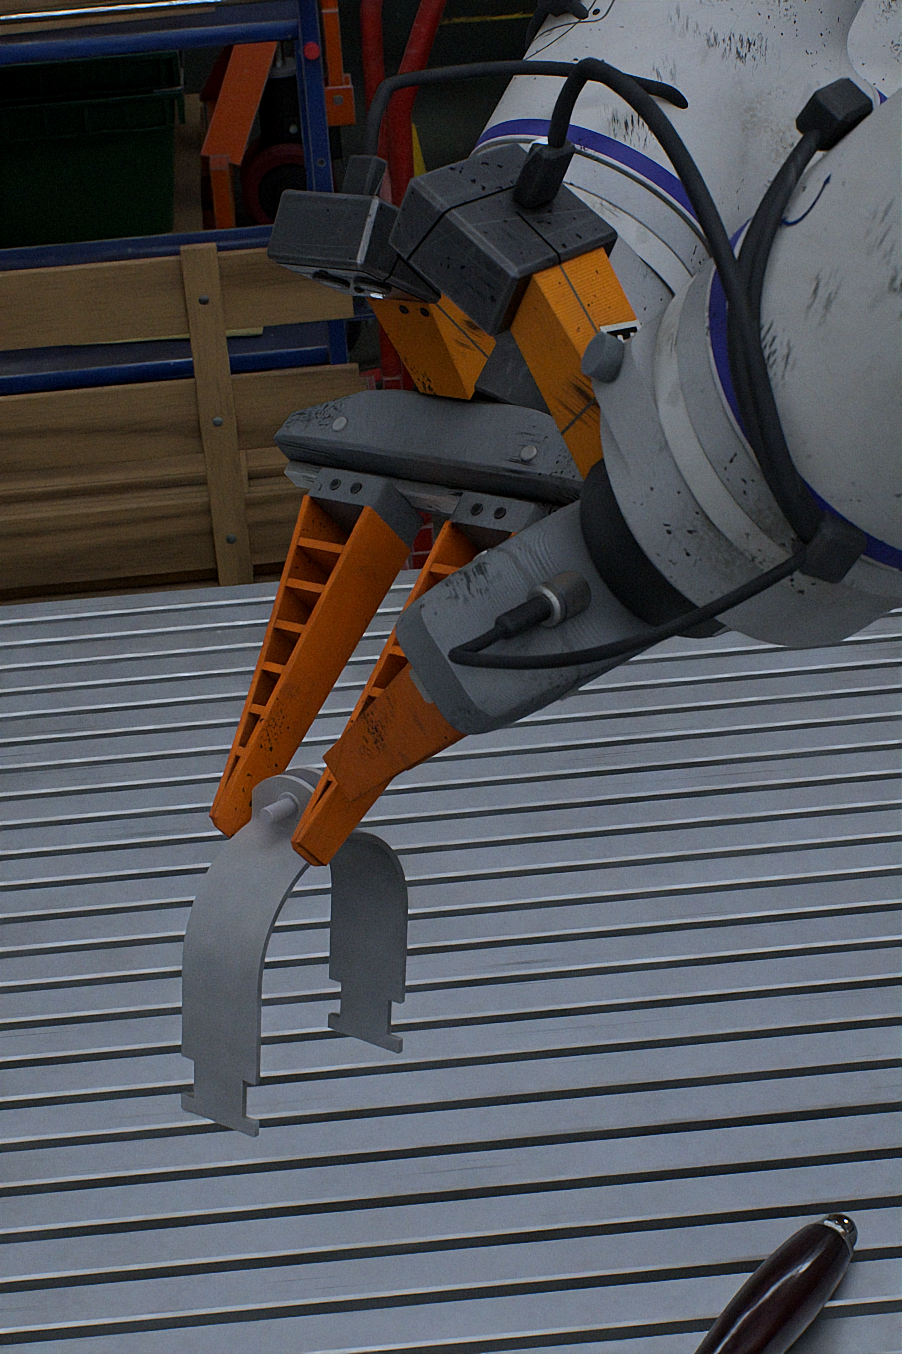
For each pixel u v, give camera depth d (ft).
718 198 2.870
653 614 2.144
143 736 5.242
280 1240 3.836
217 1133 4.074
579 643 2.120
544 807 4.913
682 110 2.843
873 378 1.784
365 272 2.598
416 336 2.764
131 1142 4.068
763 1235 3.776
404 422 2.853
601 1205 3.859
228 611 5.727
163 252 13.574
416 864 4.742
